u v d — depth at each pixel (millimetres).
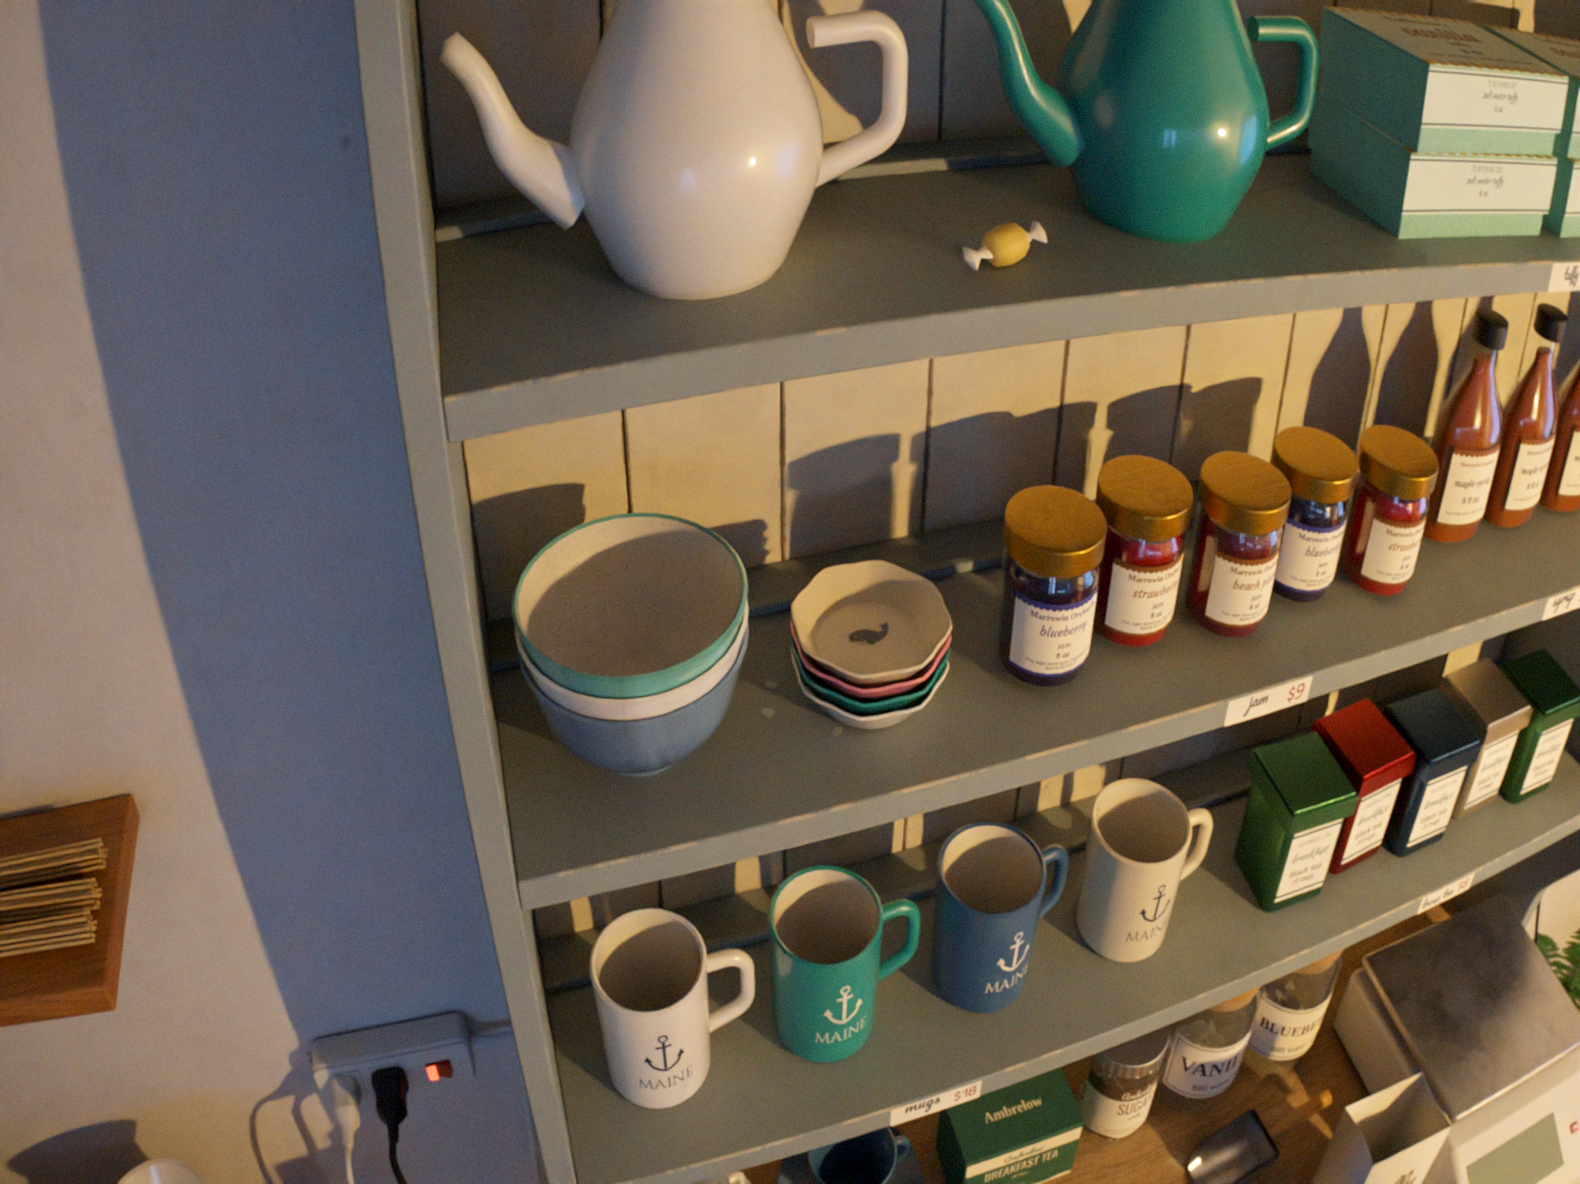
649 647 767
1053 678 782
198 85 636
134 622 784
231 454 754
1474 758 1003
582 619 761
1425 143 658
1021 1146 1094
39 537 729
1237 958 976
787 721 772
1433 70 631
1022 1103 1125
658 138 541
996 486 918
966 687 794
